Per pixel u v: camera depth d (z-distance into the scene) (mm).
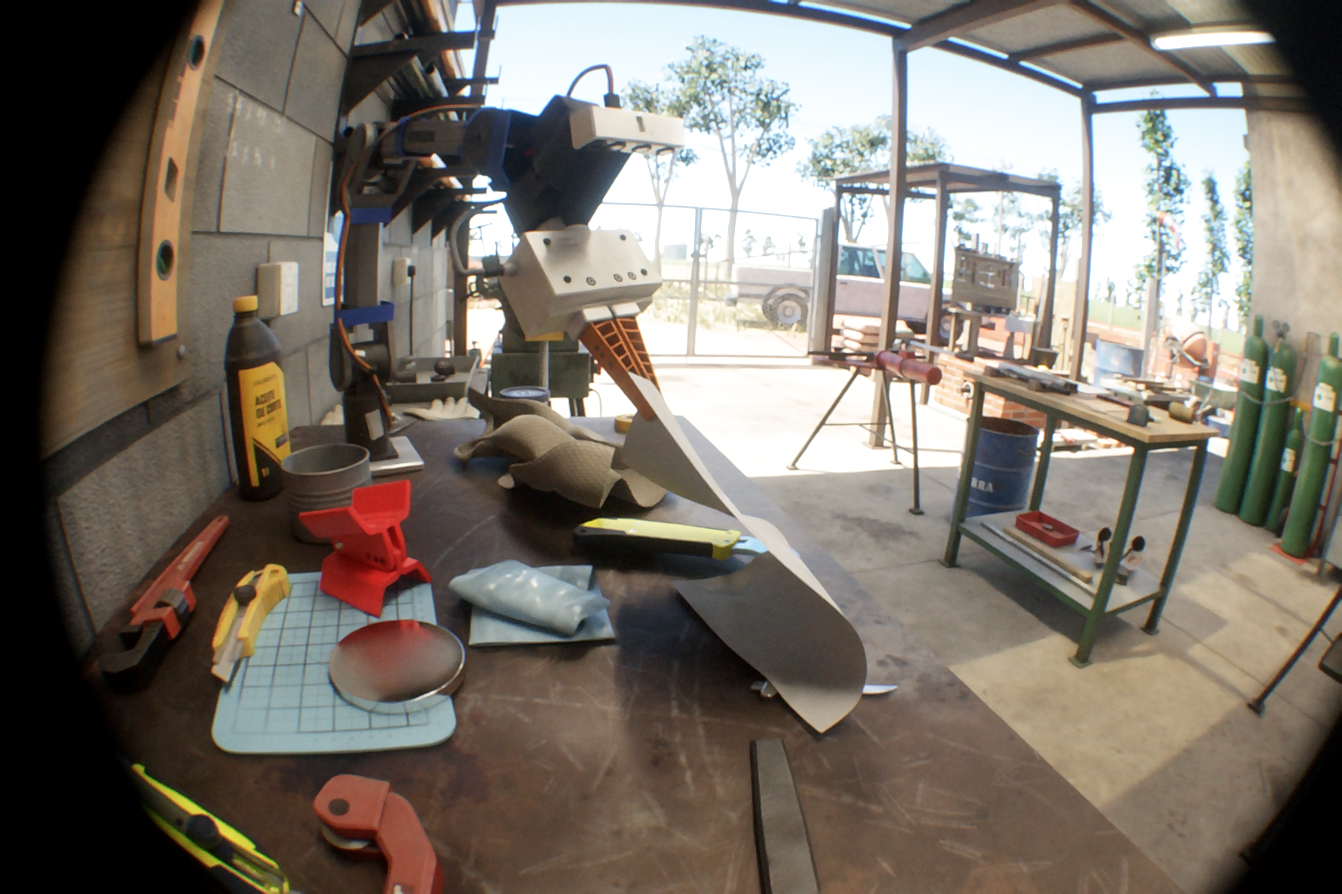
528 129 457
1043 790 286
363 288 688
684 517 676
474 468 779
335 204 1030
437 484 713
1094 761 1316
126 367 356
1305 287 2530
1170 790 1122
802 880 232
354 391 713
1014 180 5789
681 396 5508
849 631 391
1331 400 2152
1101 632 1971
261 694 300
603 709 365
